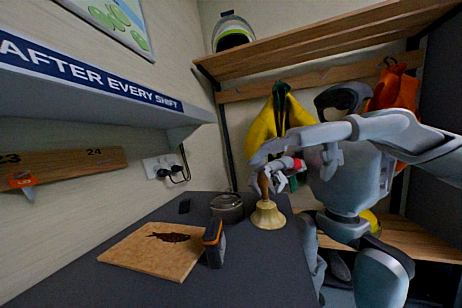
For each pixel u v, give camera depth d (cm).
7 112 18.3
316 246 56.3
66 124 25.9
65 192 24.9
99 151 29.2
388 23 53.5
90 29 30.9
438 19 53.4
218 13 84.4
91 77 13.7
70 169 24.9
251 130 76.1
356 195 36.1
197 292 17.6
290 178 78.1
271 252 22.6
